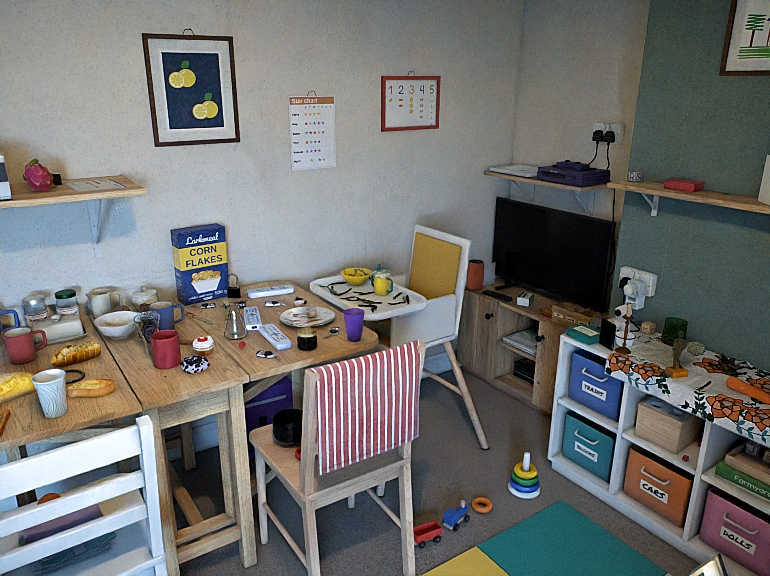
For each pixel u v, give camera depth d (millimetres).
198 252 2348
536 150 3179
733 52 2017
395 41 2729
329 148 2685
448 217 3186
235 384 1801
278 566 2084
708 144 2145
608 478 2394
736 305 2166
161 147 2297
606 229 2711
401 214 3010
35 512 1284
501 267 3310
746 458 1993
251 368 1861
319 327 2171
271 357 1936
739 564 2003
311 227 2748
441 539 2207
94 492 1349
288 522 2291
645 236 2414
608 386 2312
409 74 2816
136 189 1956
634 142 2380
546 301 3113
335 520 2301
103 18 2078
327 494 1807
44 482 1258
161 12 2172
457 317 2551
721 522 2027
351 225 2865
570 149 3000
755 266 2088
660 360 2176
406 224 3045
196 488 2481
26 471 1231
